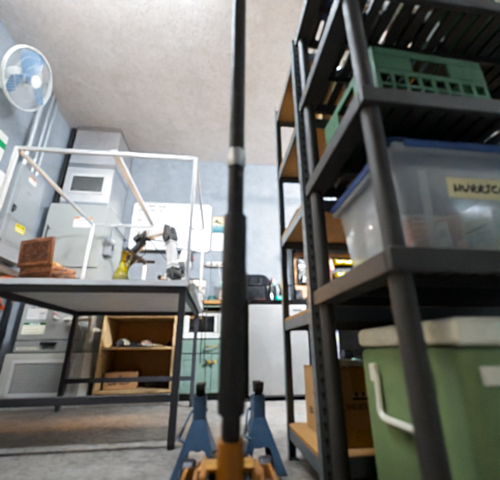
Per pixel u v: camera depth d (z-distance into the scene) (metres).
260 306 2.763
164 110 3.107
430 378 0.471
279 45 2.459
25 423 1.837
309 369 1.187
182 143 3.605
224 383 0.480
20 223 2.395
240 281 0.522
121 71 2.668
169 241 1.984
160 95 2.924
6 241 2.250
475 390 0.486
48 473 1.066
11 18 2.232
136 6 2.166
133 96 2.932
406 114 0.751
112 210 3.047
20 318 2.600
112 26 2.298
